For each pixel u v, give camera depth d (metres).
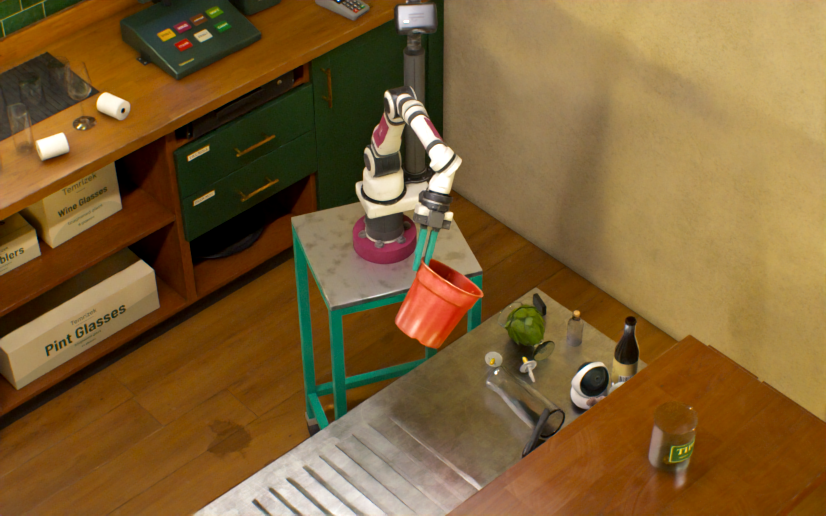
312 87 5.003
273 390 4.992
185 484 4.699
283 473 3.566
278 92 4.901
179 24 4.819
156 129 4.543
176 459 4.774
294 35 4.900
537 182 5.330
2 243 4.625
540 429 3.499
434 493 3.522
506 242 5.525
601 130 4.943
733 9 4.266
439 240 4.192
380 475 3.562
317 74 4.980
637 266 5.132
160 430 4.863
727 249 4.756
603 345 3.873
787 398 3.546
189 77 4.733
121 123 4.561
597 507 3.255
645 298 5.181
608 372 3.680
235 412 4.921
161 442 4.825
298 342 5.155
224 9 4.897
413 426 3.674
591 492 3.286
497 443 3.634
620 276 5.227
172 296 5.147
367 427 3.672
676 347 3.607
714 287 4.887
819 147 4.266
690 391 3.503
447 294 3.479
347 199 5.430
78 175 4.415
